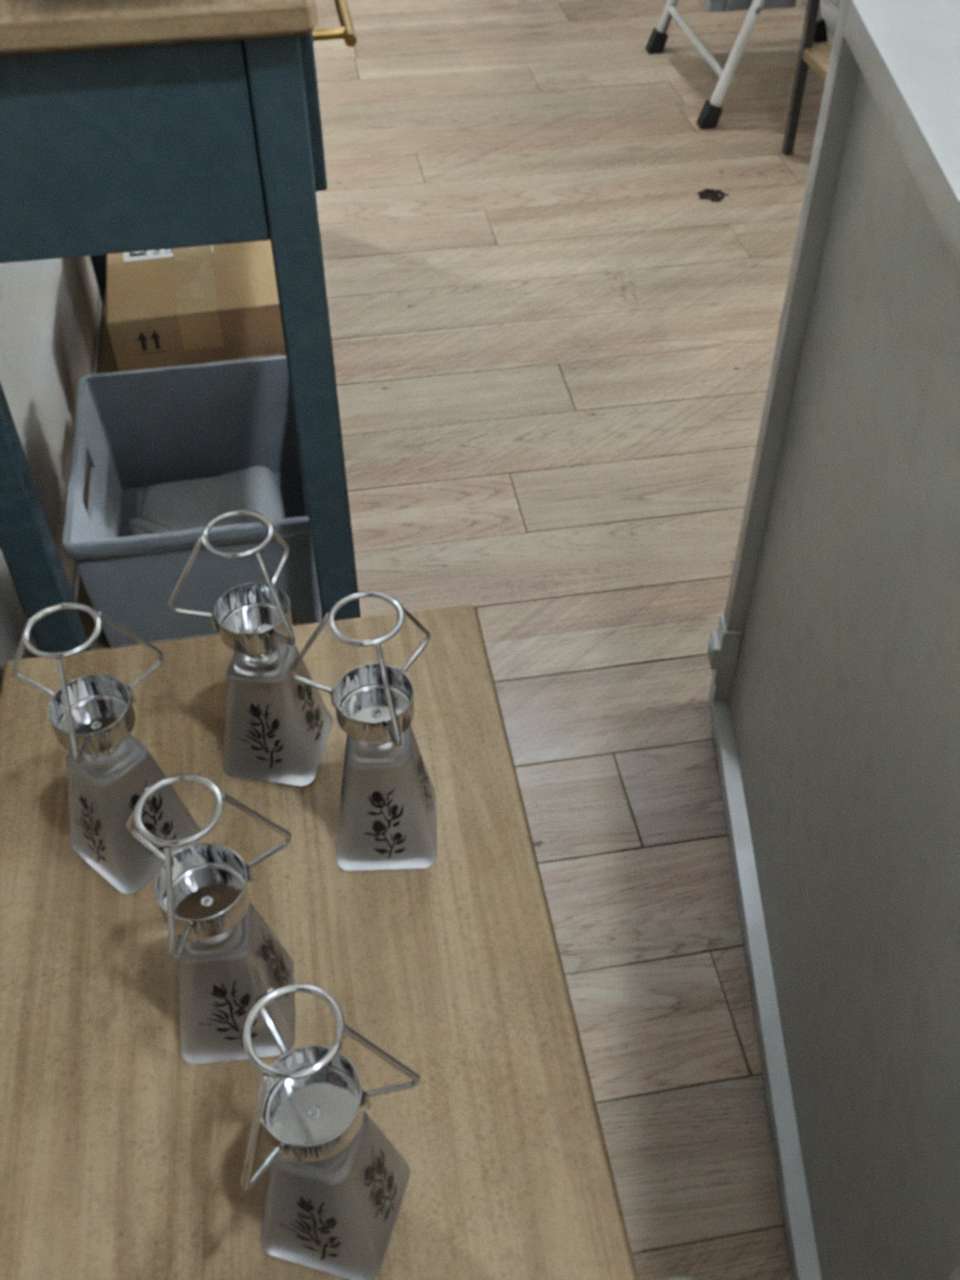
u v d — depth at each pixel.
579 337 1.955
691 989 1.167
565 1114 0.605
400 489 1.690
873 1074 0.836
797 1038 1.051
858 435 0.888
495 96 2.606
